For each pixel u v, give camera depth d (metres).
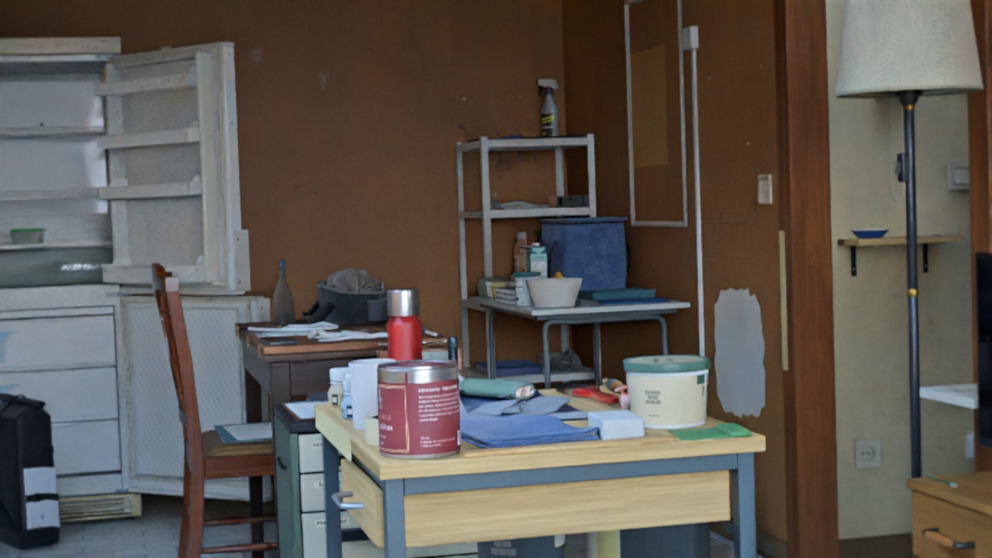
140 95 5.383
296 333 4.264
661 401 2.264
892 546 4.602
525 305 5.274
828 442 4.456
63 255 5.979
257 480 4.742
